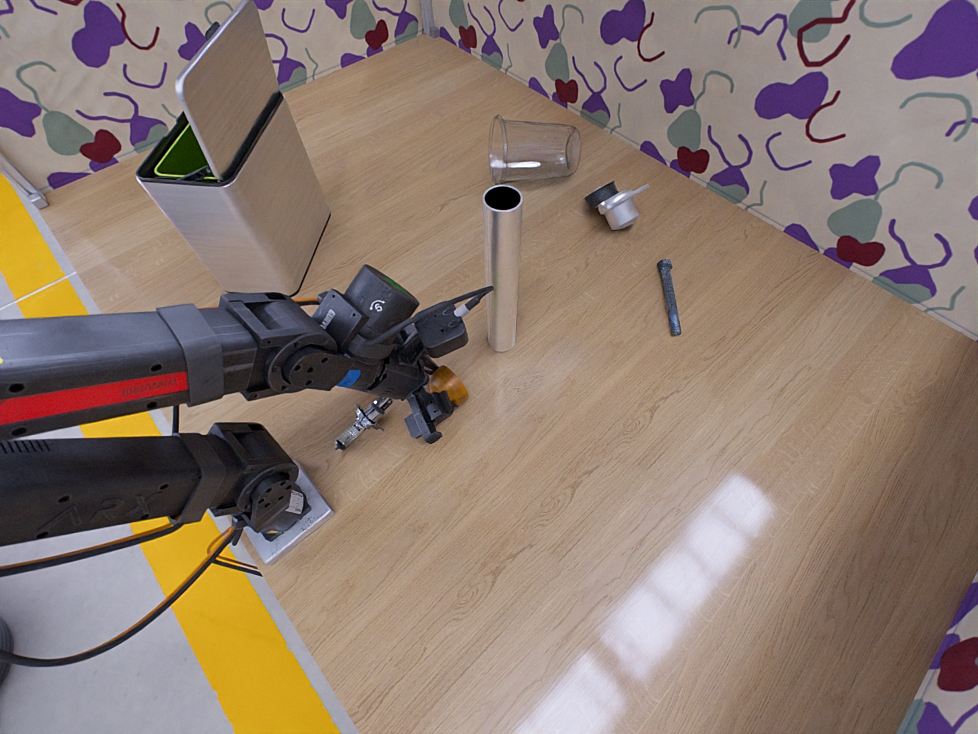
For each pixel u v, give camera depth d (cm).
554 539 52.8
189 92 45.4
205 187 53.5
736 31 66.0
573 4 81.9
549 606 49.3
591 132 92.7
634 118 86.4
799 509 54.6
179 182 53.4
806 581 50.6
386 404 59.4
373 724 44.2
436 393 51.0
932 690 44.2
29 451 28.7
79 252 75.7
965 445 58.7
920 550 52.2
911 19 52.6
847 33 57.3
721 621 48.6
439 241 77.1
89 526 31.3
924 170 59.7
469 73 104.0
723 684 45.8
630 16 75.8
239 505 41.8
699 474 56.7
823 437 59.2
